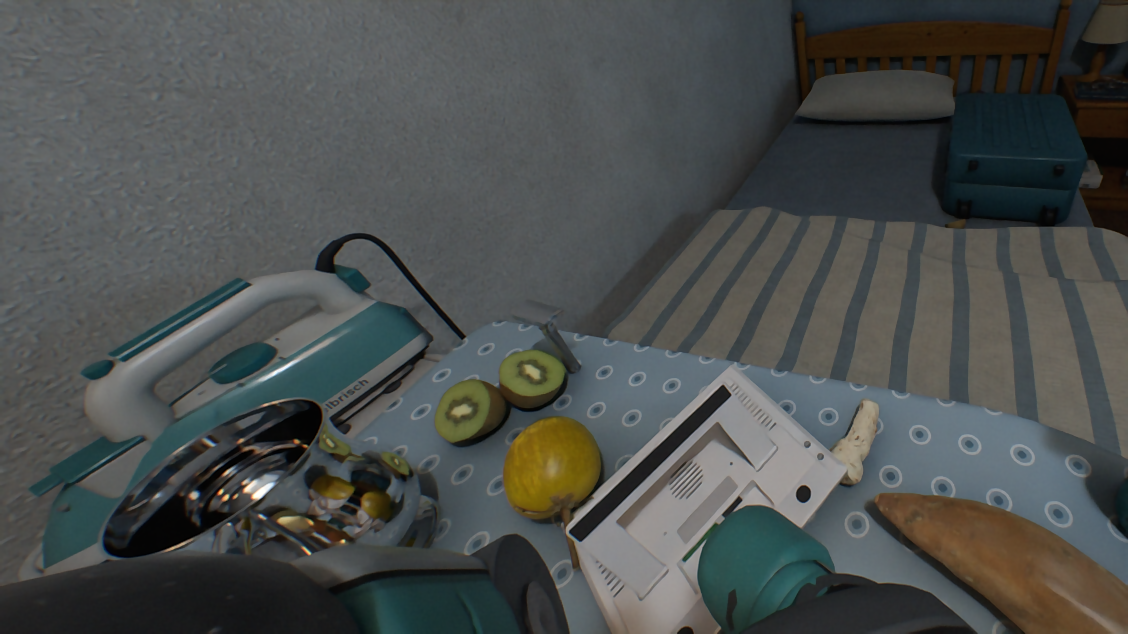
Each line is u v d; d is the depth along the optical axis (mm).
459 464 386
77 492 343
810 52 2281
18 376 386
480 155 761
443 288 722
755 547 101
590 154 1005
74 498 342
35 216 387
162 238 452
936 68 2217
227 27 480
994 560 259
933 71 2185
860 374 820
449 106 706
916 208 1440
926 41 2107
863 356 859
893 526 317
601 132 1031
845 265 1081
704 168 1512
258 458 292
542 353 439
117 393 349
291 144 536
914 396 400
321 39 554
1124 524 298
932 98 1862
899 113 1909
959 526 275
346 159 588
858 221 1275
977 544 266
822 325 932
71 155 400
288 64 528
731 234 1233
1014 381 784
